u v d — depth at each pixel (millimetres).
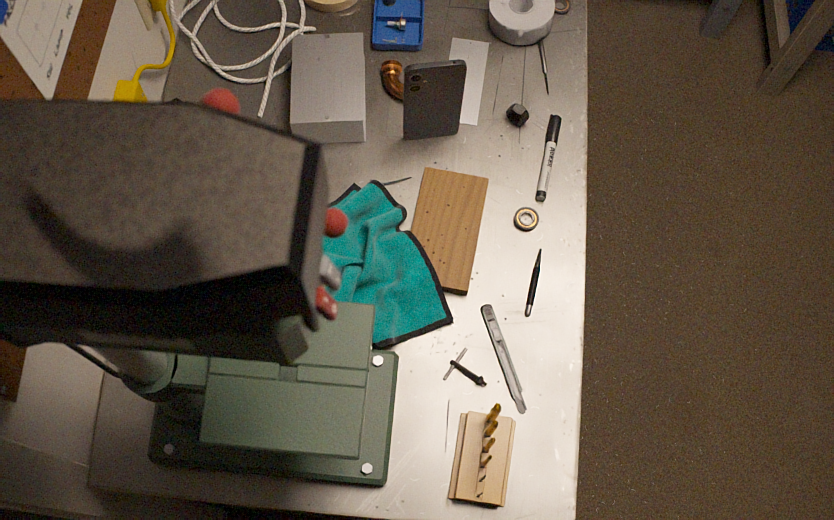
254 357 533
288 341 500
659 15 2124
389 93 1081
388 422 944
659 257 1944
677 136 2028
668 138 2026
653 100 2054
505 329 999
